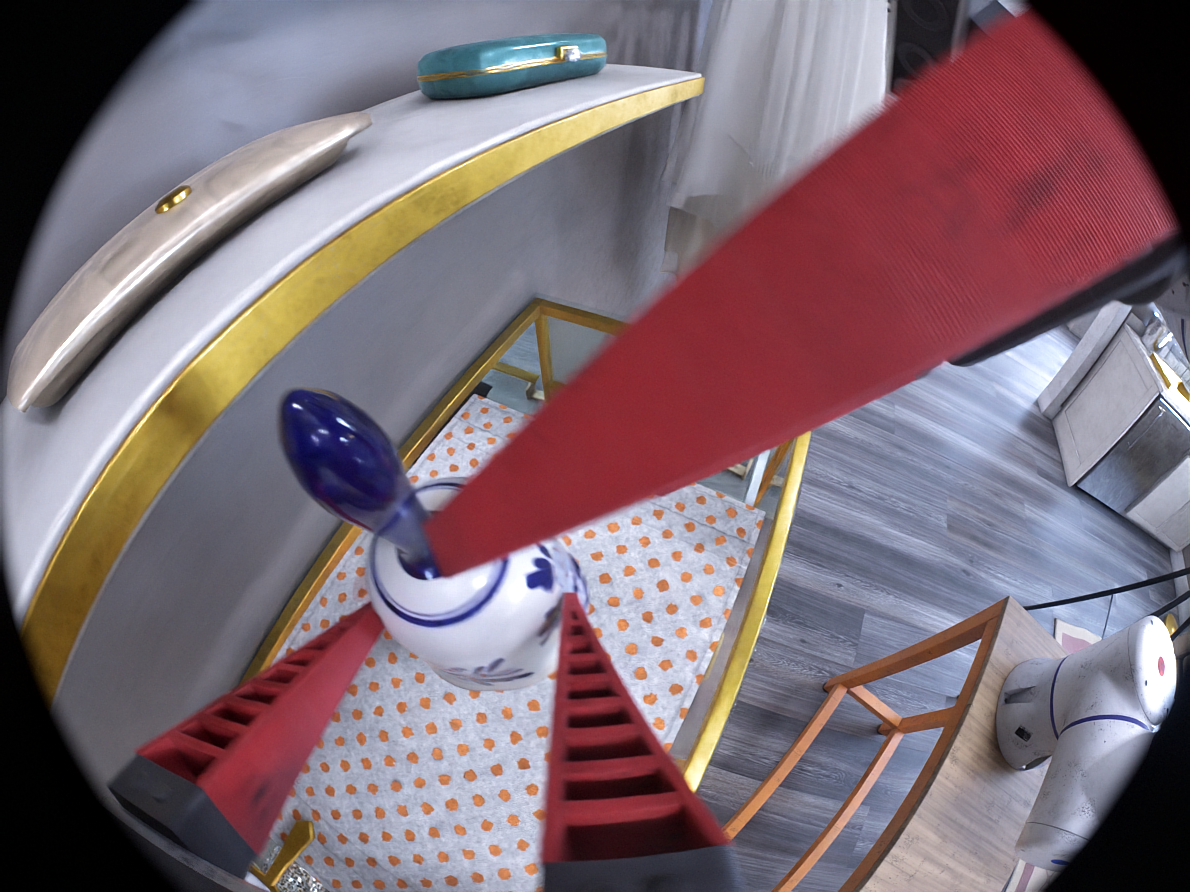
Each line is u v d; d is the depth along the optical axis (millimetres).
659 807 51
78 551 56
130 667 206
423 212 148
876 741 1084
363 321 412
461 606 104
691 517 481
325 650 95
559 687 84
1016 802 338
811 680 1230
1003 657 493
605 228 874
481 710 359
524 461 50
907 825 368
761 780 1050
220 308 93
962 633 645
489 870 266
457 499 58
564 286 815
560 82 276
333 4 182
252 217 136
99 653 173
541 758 335
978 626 605
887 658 913
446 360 576
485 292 597
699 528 474
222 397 99
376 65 262
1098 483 1489
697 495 498
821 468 1711
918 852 337
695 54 886
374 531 80
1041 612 1266
